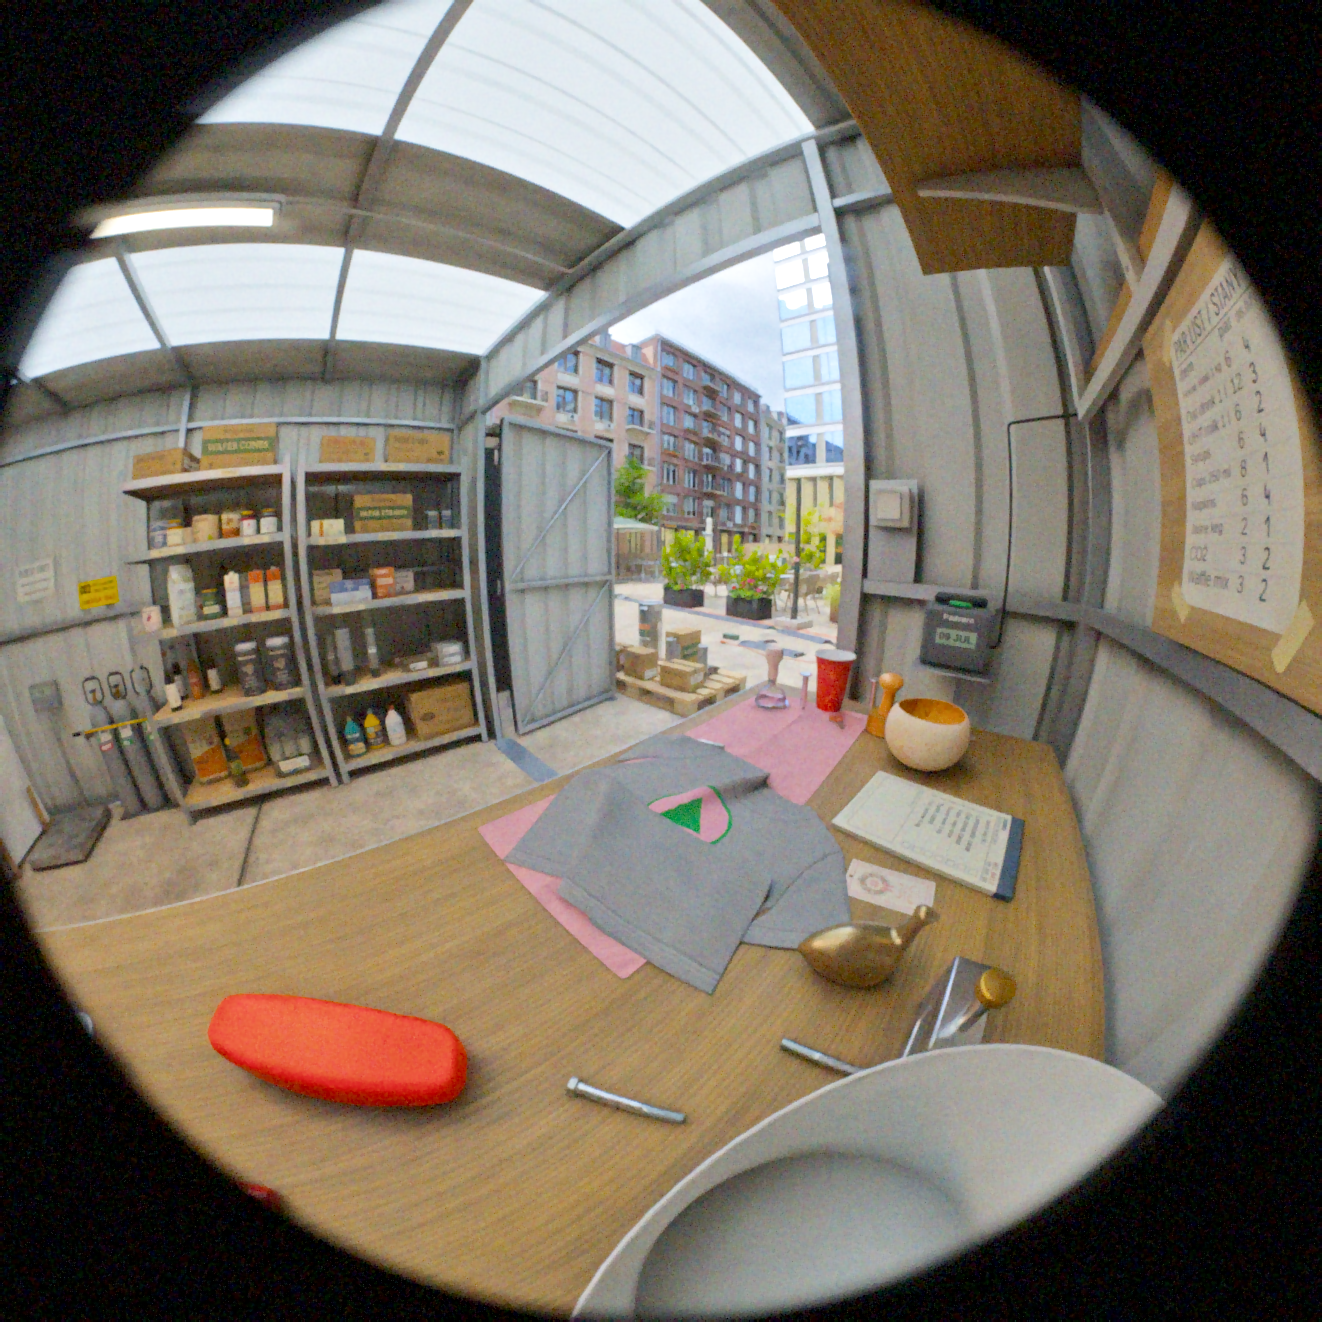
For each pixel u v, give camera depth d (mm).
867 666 802
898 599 745
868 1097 66
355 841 1298
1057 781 371
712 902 279
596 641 2984
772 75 294
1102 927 187
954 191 195
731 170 616
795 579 6058
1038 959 156
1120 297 151
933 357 561
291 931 187
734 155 609
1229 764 86
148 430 818
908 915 245
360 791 1659
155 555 850
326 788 1619
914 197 245
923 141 152
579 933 256
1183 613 141
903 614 742
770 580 6720
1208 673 118
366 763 1783
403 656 2110
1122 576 359
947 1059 60
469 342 1714
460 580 2506
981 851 288
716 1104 123
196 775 1225
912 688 734
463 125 401
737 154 603
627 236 980
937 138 139
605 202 820
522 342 1594
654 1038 170
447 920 250
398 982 181
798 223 609
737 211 730
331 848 1216
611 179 718
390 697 2274
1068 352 329
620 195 800
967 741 422
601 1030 175
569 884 297
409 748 1974
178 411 943
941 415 588
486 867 320
